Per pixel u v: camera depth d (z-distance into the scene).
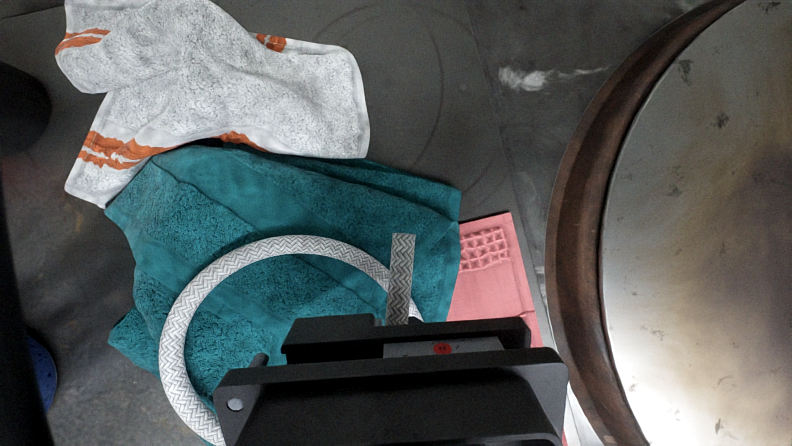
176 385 0.171
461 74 0.253
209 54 0.184
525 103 0.258
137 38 0.201
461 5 0.255
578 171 0.243
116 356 0.238
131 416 0.237
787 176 0.209
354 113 0.241
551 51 0.260
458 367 0.091
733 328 0.206
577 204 0.233
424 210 0.215
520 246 0.250
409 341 0.107
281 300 0.196
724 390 0.207
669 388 0.209
